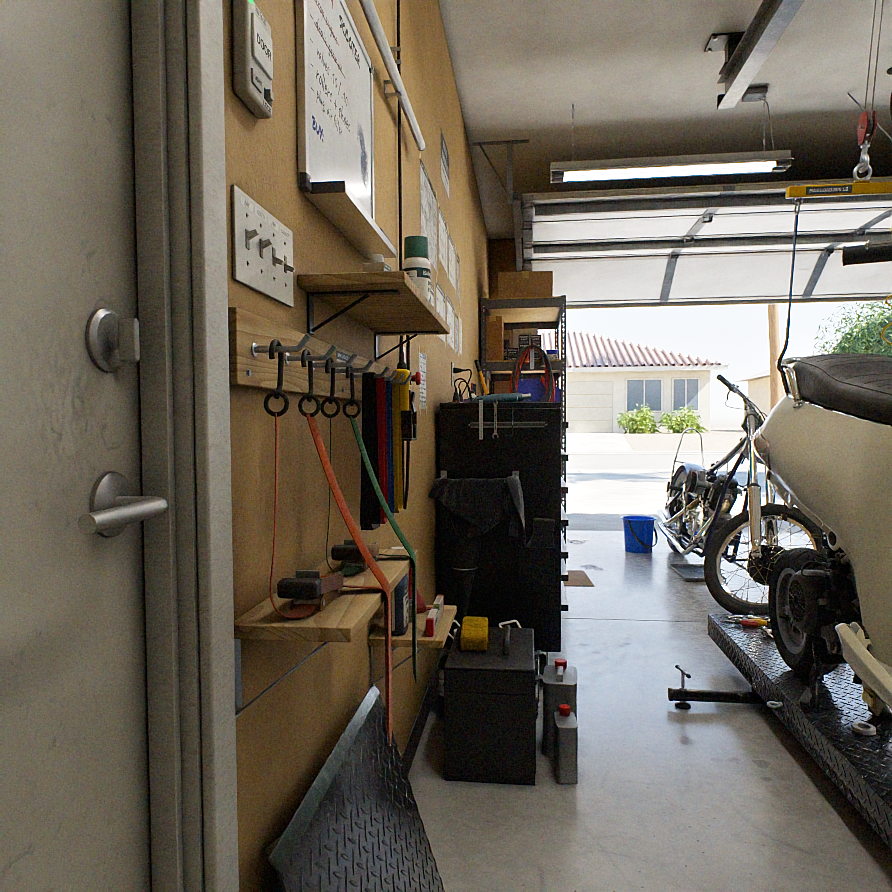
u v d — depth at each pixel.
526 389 5.105
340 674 1.320
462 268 3.831
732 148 4.349
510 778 1.986
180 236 0.727
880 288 5.962
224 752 0.778
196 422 0.739
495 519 2.489
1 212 0.539
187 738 0.748
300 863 0.922
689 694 2.501
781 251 5.715
